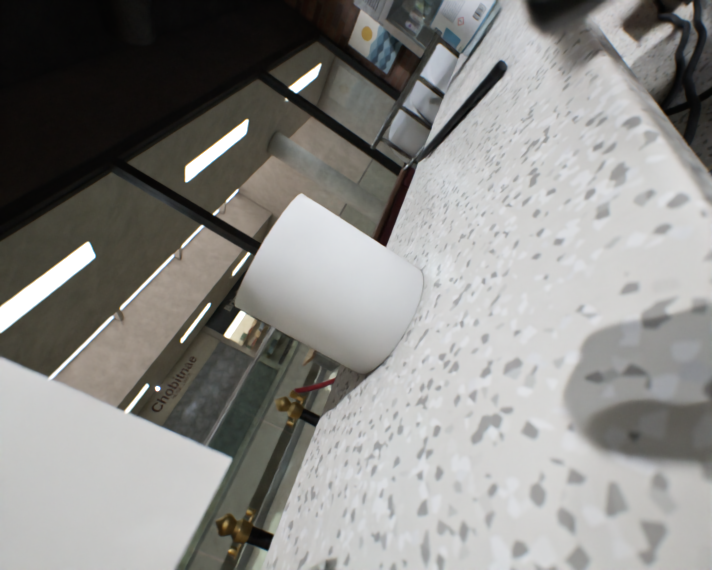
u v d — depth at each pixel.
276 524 3.341
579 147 0.102
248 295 0.145
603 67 0.116
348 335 0.150
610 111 0.097
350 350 0.155
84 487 0.061
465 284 0.123
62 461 0.061
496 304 0.098
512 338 0.083
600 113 0.102
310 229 0.144
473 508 0.066
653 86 0.353
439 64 1.279
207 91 2.290
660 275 0.058
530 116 0.153
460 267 0.135
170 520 0.064
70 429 0.064
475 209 0.154
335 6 3.378
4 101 1.591
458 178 0.207
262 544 1.044
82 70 1.886
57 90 1.752
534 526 0.054
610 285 0.066
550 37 0.190
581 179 0.092
